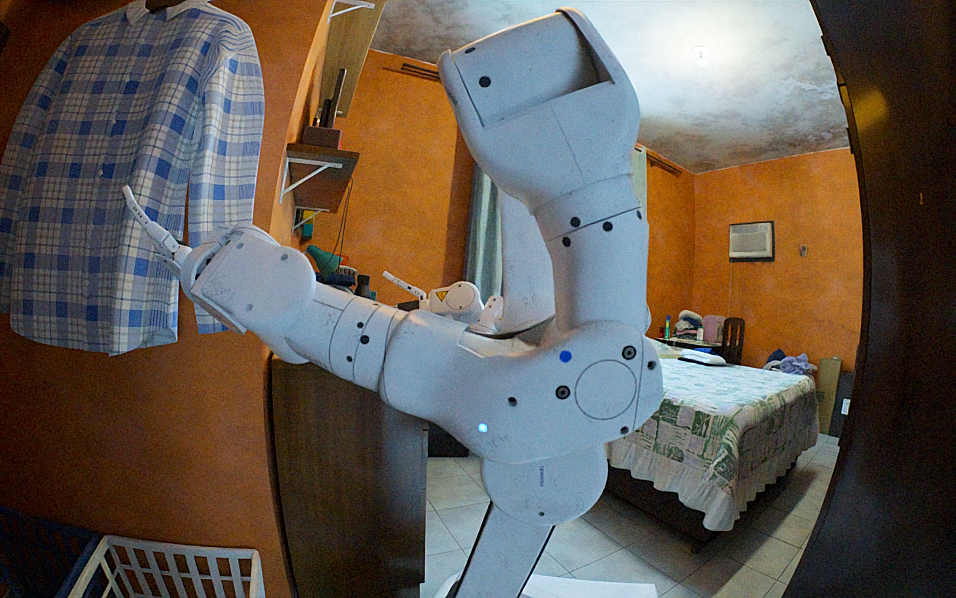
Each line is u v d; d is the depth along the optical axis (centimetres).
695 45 188.8
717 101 249.8
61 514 40.9
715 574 103.9
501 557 46.6
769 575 94.0
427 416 28.2
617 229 24.7
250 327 25.7
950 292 31.4
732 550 117.2
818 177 273.1
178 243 35.1
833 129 221.4
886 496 37.3
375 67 238.3
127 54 36.8
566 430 24.5
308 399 80.7
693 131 314.5
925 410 34.1
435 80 261.2
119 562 47.4
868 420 45.5
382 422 89.5
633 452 157.6
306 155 80.7
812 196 281.9
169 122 42.1
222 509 66.1
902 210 40.6
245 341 70.2
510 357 25.4
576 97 23.4
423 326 28.4
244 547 68.0
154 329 46.2
